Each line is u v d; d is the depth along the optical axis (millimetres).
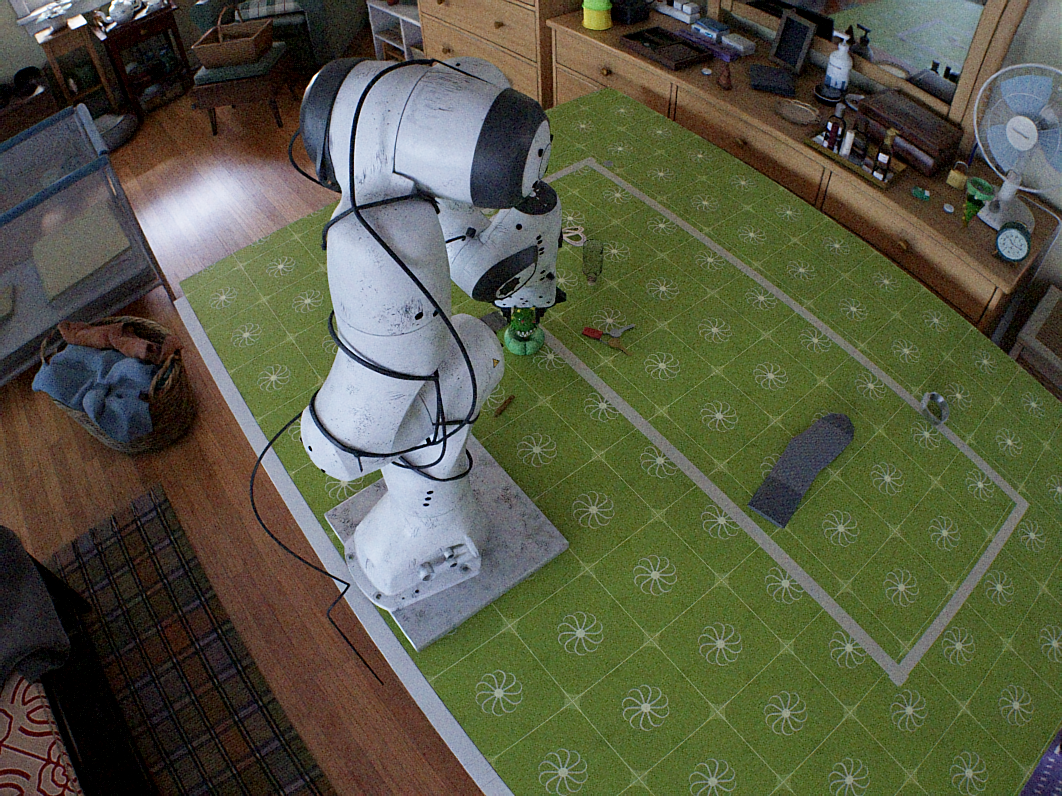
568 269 1433
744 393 1221
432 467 859
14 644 1208
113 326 2071
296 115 3385
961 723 827
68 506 2011
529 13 2194
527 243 928
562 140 1736
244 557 1895
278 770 1522
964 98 1494
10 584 1334
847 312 1333
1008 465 1089
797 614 969
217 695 1640
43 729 1130
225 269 1499
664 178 1620
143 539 1927
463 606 993
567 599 1011
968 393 1194
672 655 948
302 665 1701
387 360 643
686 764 850
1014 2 1246
